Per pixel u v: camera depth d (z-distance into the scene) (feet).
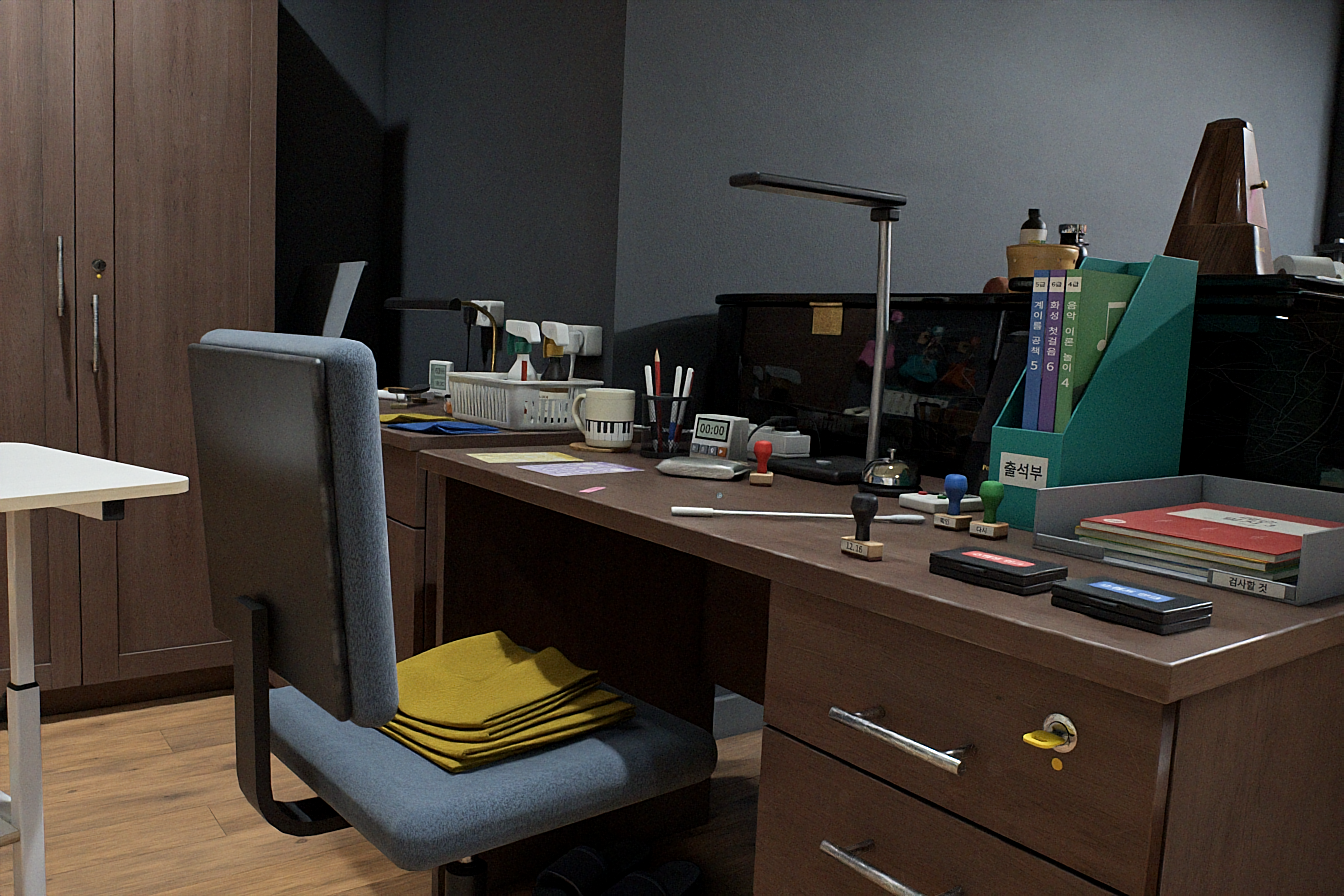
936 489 4.768
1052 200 9.899
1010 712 2.643
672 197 7.324
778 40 7.726
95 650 7.861
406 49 9.827
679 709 6.443
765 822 3.403
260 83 8.106
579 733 3.974
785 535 3.507
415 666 4.190
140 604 8.036
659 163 7.228
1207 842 2.513
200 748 7.468
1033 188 9.708
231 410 3.626
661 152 7.228
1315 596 2.862
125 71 7.568
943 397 5.422
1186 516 3.523
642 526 3.797
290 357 3.174
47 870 5.732
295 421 3.184
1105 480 3.856
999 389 4.427
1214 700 2.447
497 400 6.283
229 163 8.061
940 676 2.818
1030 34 9.440
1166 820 2.388
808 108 7.972
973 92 9.067
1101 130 10.246
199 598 8.290
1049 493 3.475
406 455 5.830
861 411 5.880
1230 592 2.943
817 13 7.920
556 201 7.719
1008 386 4.394
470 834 3.408
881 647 2.984
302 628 3.357
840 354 5.997
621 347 7.214
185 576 8.209
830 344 6.058
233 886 5.682
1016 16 9.297
